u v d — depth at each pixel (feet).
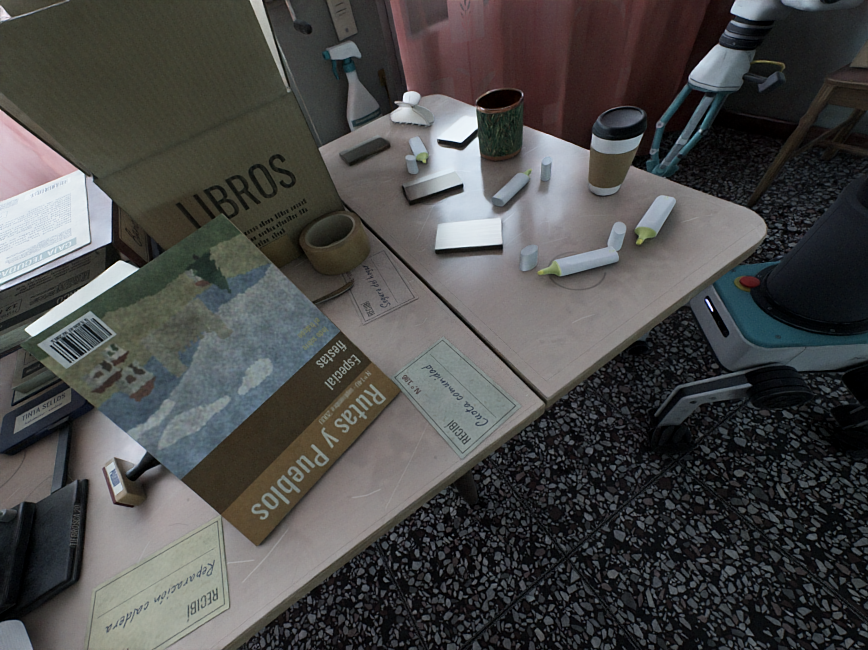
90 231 1.631
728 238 1.492
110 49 1.148
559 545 2.991
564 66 3.699
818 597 2.558
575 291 1.487
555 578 2.871
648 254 1.526
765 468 3.029
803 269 2.210
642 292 1.419
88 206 1.800
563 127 4.732
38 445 1.587
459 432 1.231
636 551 2.870
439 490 1.186
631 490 3.118
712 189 5.048
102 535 1.281
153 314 1.162
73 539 1.259
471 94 3.400
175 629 1.061
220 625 1.044
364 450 1.266
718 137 5.683
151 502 1.315
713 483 3.034
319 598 3.120
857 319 2.234
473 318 1.511
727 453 3.141
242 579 1.102
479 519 3.225
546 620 2.738
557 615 2.742
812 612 2.523
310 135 1.659
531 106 4.016
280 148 1.619
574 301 1.459
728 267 1.438
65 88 1.153
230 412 1.180
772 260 2.967
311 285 1.847
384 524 1.114
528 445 3.517
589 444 3.407
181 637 1.046
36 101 1.140
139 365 1.126
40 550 1.254
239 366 1.212
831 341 2.268
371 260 1.862
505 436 1.206
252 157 1.581
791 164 5.015
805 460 3.013
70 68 1.131
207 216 1.630
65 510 1.323
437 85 3.416
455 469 1.165
